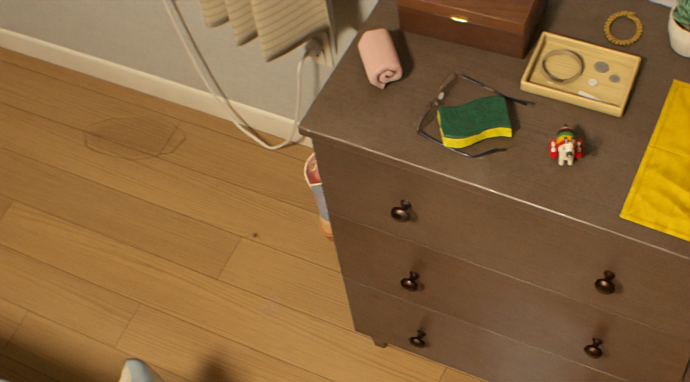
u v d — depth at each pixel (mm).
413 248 1916
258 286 2510
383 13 1828
